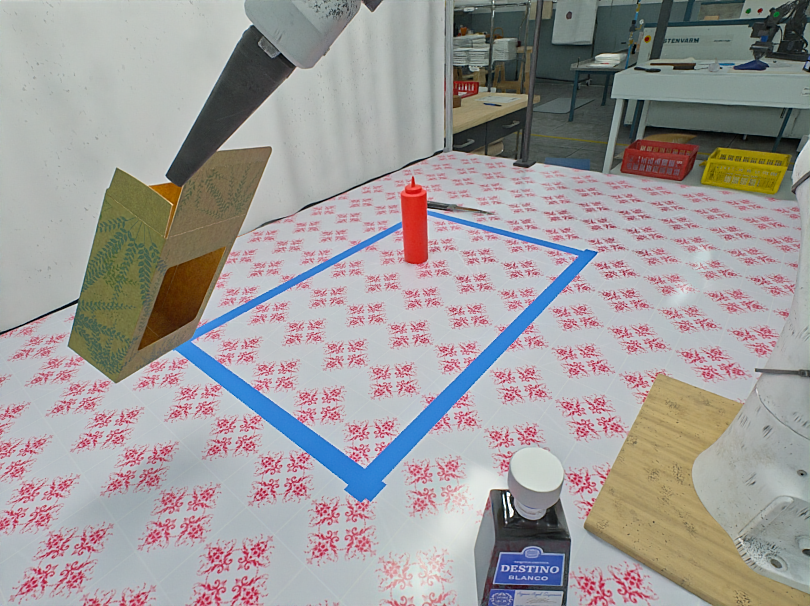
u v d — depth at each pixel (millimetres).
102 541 488
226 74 261
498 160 1620
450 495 512
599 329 755
